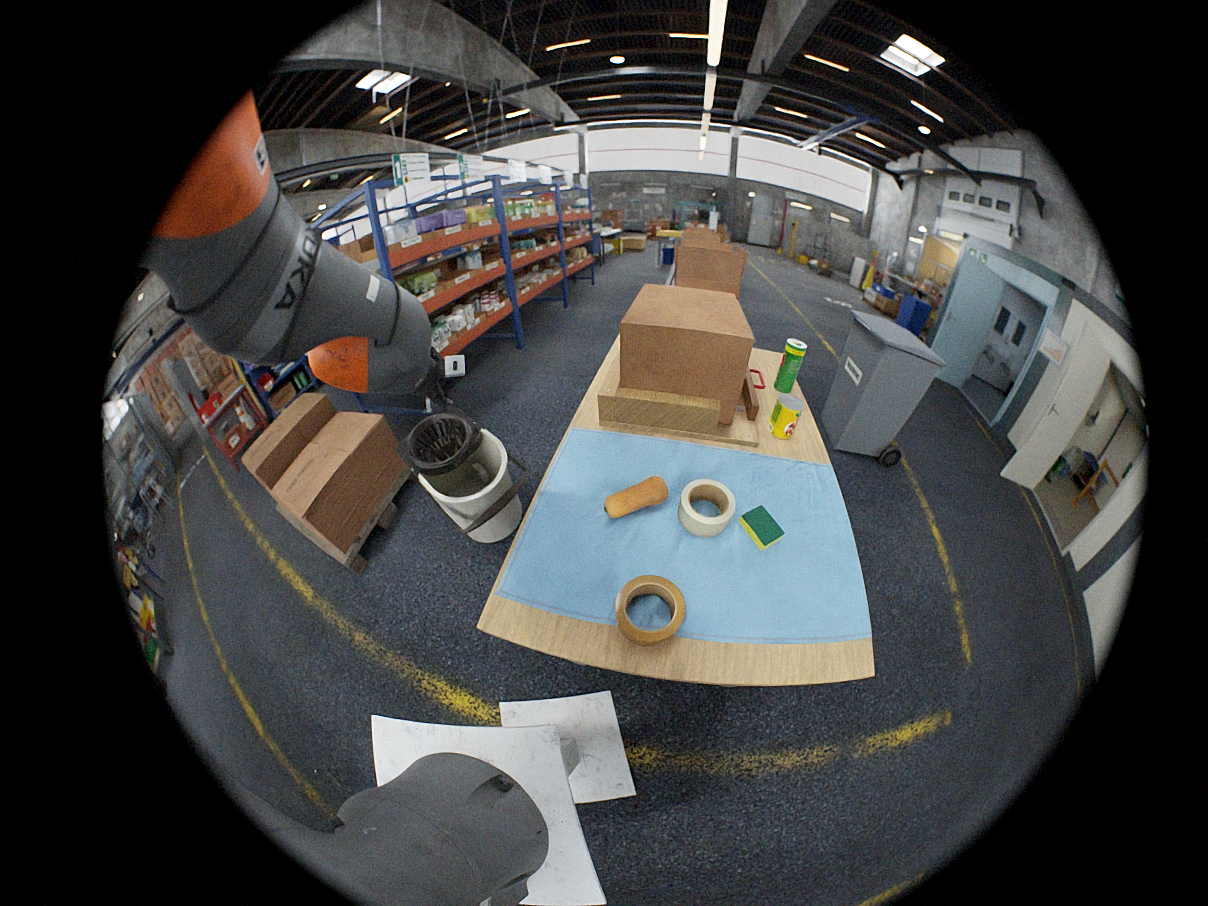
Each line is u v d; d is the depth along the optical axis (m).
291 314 0.124
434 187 13.687
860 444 1.718
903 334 1.254
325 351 0.221
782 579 0.484
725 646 0.409
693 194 13.063
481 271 1.960
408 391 0.396
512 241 2.707
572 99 7.610
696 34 2.820
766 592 0.469
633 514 0.593
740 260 1.074
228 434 1.516
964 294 2.015
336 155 4.576
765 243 13.912
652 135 10.828
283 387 2.226
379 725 0.249
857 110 2.970
